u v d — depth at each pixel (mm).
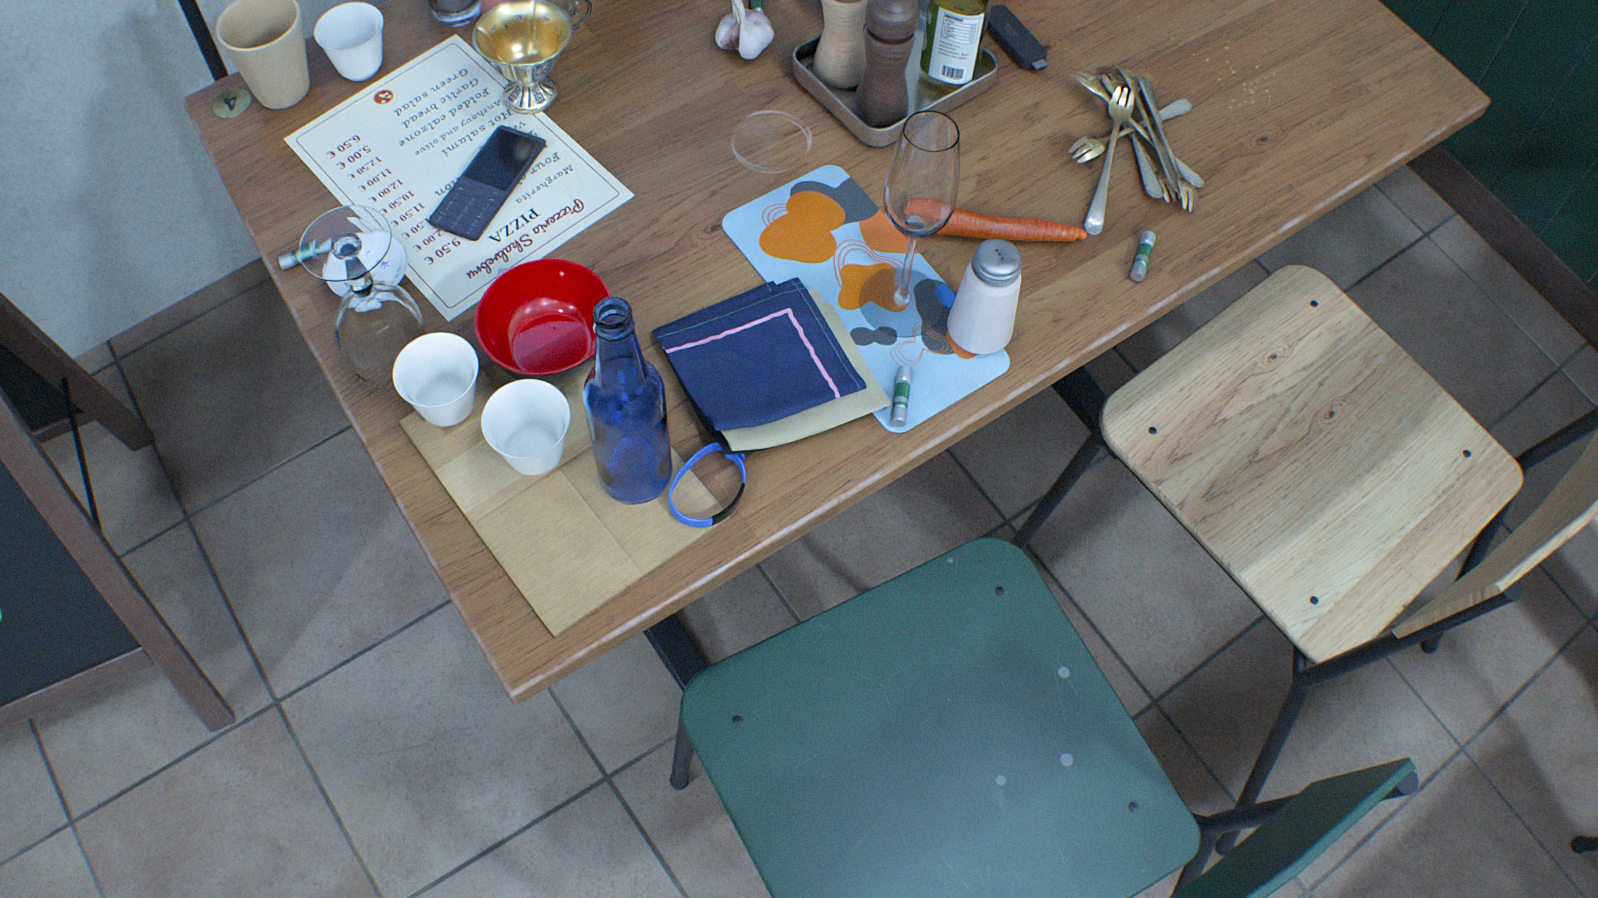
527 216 1191
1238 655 1799
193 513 1859
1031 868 1208
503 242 1176
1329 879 1644
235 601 1793
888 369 1121
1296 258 2147
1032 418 1977
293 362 1988
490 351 1070
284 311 2034
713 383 1093
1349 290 2120
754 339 1119
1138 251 1182
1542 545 1001
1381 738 1741
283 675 1744
